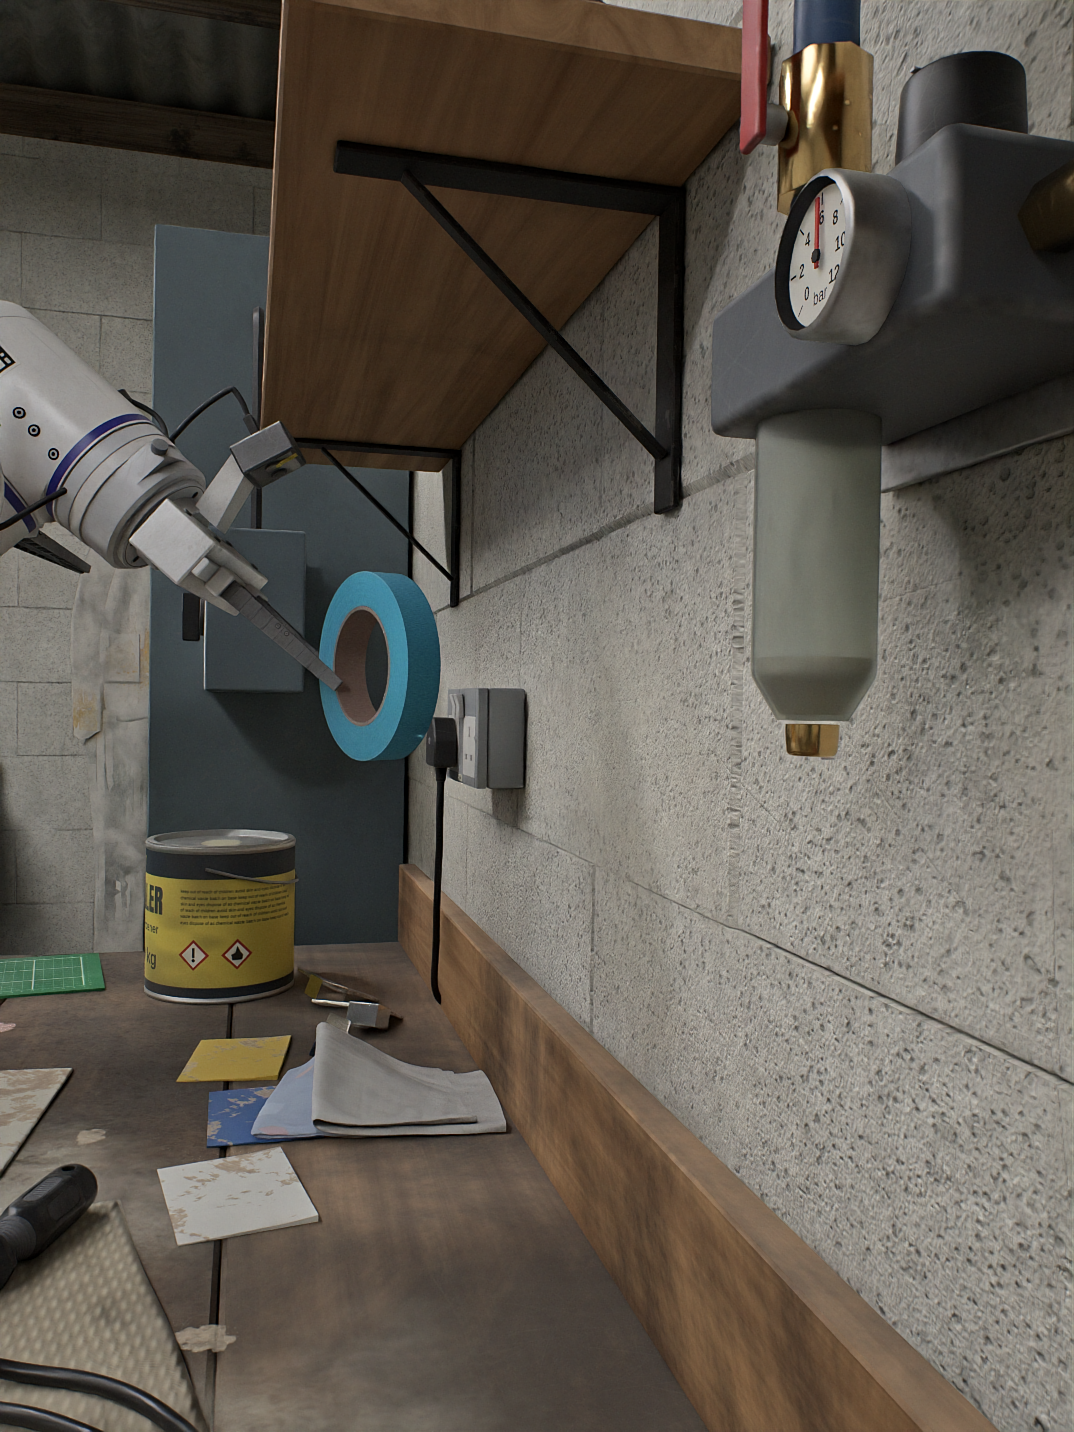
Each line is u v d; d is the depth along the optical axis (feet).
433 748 3.340
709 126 1.798
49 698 11.068
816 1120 1.523
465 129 1.820
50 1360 1.682
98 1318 1.798
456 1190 2.313
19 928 11.035
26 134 10.919
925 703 1.292
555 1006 2.525
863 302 0.921
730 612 1.810
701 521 1.931
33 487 2.525
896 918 1.343
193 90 11.278
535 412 3.078
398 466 4.419
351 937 5.244
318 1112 2.558
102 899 11.098
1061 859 1.073
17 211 10.919
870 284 0.910
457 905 3.771
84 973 4.045
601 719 2.463
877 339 0.958
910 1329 1.304
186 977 3.689
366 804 5.251
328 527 5.185
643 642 2.207
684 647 1.999
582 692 2.606
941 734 1.261
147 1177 2.352
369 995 3.772
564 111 1.759
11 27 10.466
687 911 1.975
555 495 2.865
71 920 11.153
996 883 1.165
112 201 11.131
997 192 0.868
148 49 10.584
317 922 5.204
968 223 0.863
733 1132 1.780
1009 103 0.940
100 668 11.003
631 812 2.263
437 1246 2.073
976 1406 1.186
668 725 2.070
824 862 1.512
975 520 1.207
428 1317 1.833
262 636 4.476
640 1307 1.815
